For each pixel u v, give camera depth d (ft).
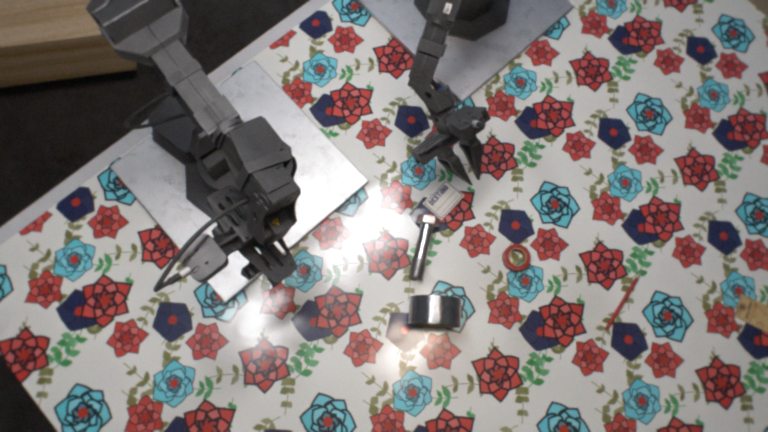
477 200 3.839
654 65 4.203
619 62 4.192
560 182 3.909
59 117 6.281
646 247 3.820
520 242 3.778
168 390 3.401
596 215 3.860
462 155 3.920
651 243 3.830
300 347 3.514
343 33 4.120
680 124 4.084
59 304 3.497
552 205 3.861
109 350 3.442
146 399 3.381
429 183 3.851
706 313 3.723
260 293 3.587
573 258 3.770
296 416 3.405
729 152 4.048
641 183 3.943
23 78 5.773
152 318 3.507
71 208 3.661
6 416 5.442
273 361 3.482
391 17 4.124
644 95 4.130
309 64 4.037
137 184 3.680
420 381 3.502
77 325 3.470
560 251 3.777
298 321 3.555
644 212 3.887
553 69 4.143
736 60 4.257
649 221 3.871
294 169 2.490
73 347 3.435
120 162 3.713
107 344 3.451
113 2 2.475
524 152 3.953
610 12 4.304
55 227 3.622
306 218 3.686
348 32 4.125
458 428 3.441
